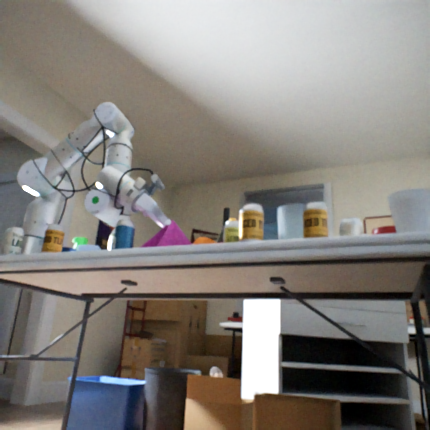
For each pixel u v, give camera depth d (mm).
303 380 2557
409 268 1056
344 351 2679
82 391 1940
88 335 3672
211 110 3680
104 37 2884
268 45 2865
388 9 2512
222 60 3040
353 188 4443
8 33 2902
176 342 3989
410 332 3049
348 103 3458
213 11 2607
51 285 1795
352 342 2619
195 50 2956
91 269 1226
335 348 2671
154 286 1638
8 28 2855
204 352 4449
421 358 1263
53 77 3355
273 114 3683
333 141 4078
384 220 4193
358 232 1109
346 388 2578
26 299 3505
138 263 1101
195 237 5059
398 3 2466
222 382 1672
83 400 1924
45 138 3349
